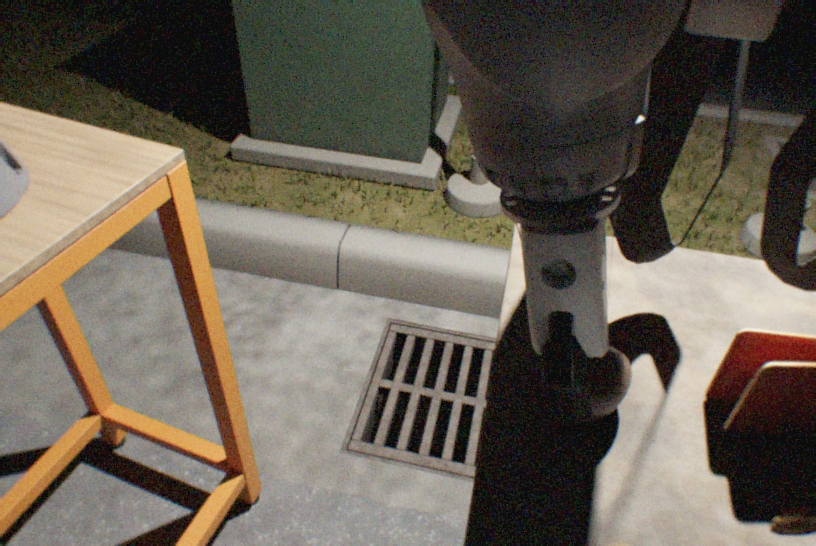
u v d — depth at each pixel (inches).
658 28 9.88
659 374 20.47
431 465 55.12
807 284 21.07
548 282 14.66
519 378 20.12
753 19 15.59
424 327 68.31
